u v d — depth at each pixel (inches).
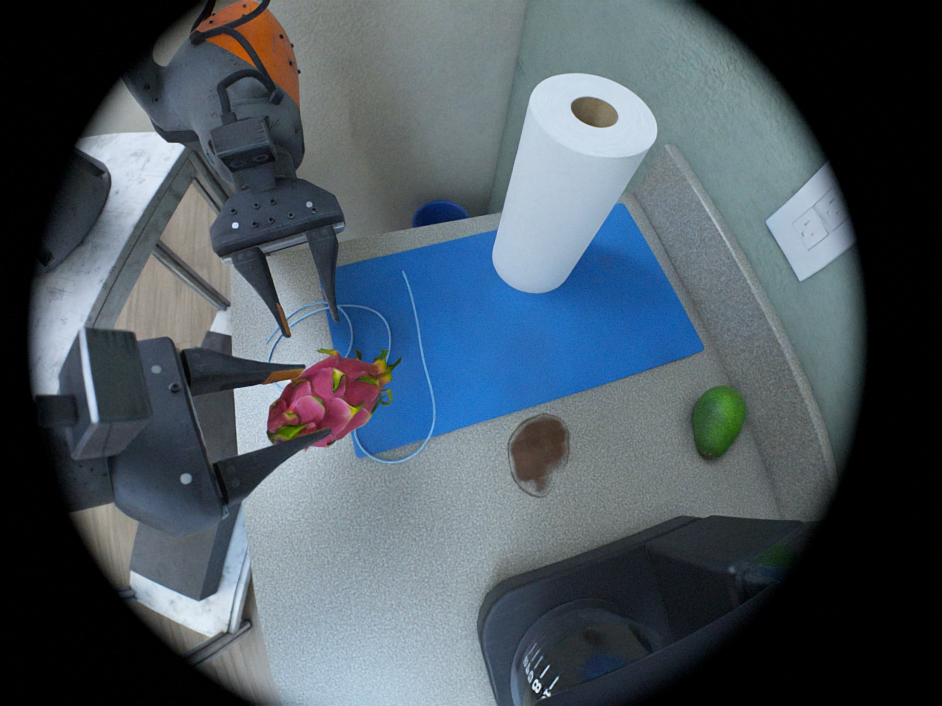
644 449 16.38
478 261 19.61
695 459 16.23
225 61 11.70
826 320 12.45
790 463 14.40
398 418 16.51
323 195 13.06
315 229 13.08
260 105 12.14
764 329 14.95
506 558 14.64
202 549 36.19
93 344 4.84
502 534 14.99
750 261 15.71
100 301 17.39
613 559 13.13
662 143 19.29
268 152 10.72
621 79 20.89
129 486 6.37
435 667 13.04
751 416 16.47
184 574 35.06
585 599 12.53
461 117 39.14
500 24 30.12
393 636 13.43
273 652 12.94
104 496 6.26
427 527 15.01
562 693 5.94
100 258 17.93
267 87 11.82
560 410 16.95
